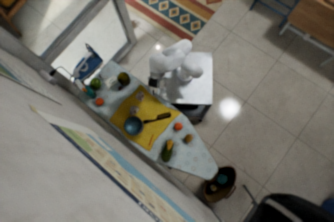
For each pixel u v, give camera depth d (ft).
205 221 3.525
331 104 7.367
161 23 8.568
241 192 6.874
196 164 4.477
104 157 2.251
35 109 1.934
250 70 7.857
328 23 6.013
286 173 6.925
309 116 7.317
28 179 0.898
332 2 5.594
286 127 7.277
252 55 7.995
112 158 2.505
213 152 7.233
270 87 7.653
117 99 4.941
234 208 6.774
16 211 0.691
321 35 6.448
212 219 4.509
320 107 7.367
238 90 7.702
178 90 5.506
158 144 4.629
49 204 0.852
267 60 7.909
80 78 5.028
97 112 4.896
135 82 5.015
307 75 7.672
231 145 7.251
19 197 0.760
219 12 8.534
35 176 0.958
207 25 8.426
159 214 1.867
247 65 7.912
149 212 1.710
